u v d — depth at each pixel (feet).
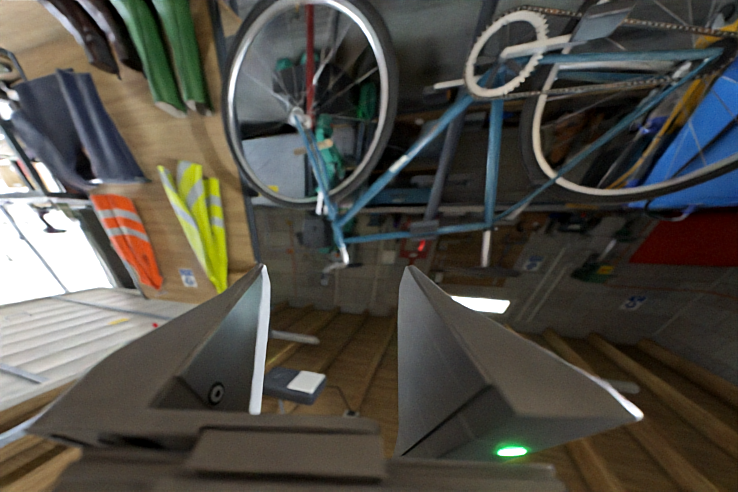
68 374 4.447
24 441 4.819
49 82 3.810
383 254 9.969
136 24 2.863
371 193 3.192
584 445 4.548
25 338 5.846
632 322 8.735
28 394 3.996
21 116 4.013
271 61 4.719
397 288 10.717
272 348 8.895
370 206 8.213
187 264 5.656
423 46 4.306
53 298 8.509
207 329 0.198
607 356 8.334
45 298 8.338
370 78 5.254
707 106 3.577
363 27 2.367
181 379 0.166
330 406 6.069
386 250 9.846
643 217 7.018
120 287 9.625
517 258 8.564
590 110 5.508
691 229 6.742
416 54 4.509
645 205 4.215
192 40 3.012
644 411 5.947
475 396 0.169
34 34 3.552
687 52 1.838
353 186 3.213
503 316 10.050
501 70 2.237
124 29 3.106
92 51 3.226
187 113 3.703
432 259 9.463
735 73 3.323
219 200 4.276
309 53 3.330
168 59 3.188
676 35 4.035
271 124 7.693
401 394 0.321
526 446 0.185
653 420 5.673
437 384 0.221
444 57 4.587
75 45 3.603
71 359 5.110
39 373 4.620
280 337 8.654
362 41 4.195
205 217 4.429
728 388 6.248
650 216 4.282
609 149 6.431
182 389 0.171
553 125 6.200
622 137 6.242
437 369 0.220
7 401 3.796
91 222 8.249
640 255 7.348
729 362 6.572
